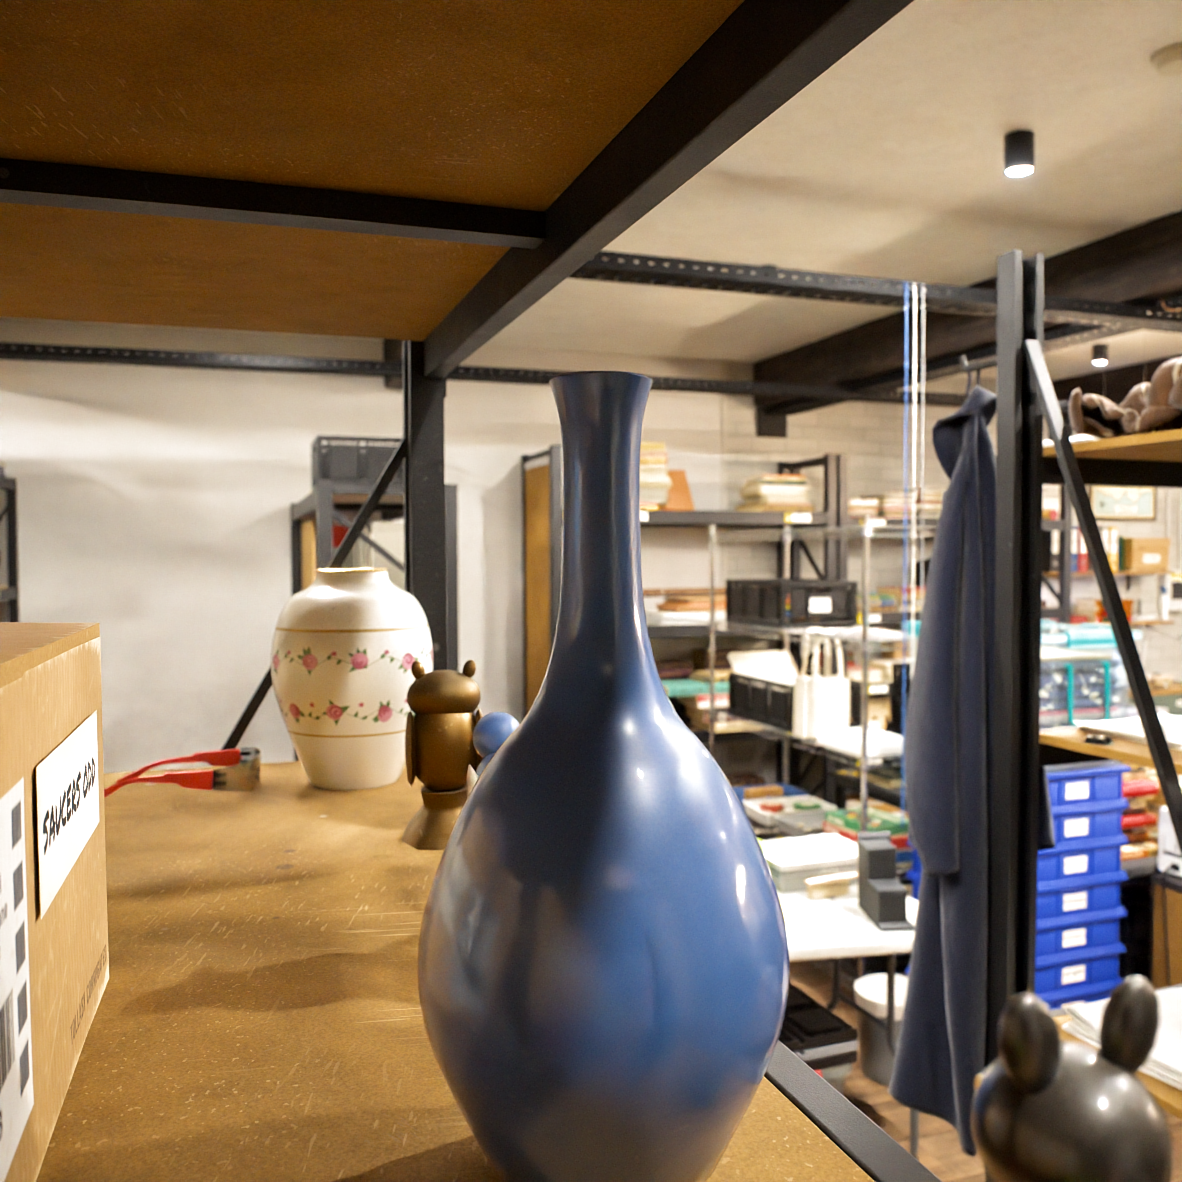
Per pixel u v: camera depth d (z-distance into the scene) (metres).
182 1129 0.429
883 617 6.380
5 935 0.356
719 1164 0.404
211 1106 0.448
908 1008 1.812
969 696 1.687
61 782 0.456
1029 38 2.467
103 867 0.575
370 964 0.606
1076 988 3.396
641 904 0.344
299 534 5.747
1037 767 1.656
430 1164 0.405
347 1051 0.499
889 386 5.621
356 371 4.978
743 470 6.735
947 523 1.720
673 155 0.556
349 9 0.481
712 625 5.277
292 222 0.730
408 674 1.051
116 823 0.926
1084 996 3.418
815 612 4.715
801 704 4.491
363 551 4.402
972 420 1.730
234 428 5.723
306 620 1.030
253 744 5.809
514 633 6.276
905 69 2.633
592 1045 0.335
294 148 0.648
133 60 0.529
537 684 6.001
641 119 0.596
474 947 0.354
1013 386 1.620
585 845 0.351
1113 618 1.464
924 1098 1.796
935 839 1.676
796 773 6.836
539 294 0.849
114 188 0.677
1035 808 1.657
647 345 6.166
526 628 6.201
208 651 5.716
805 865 3.412
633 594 0.390
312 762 1.056
